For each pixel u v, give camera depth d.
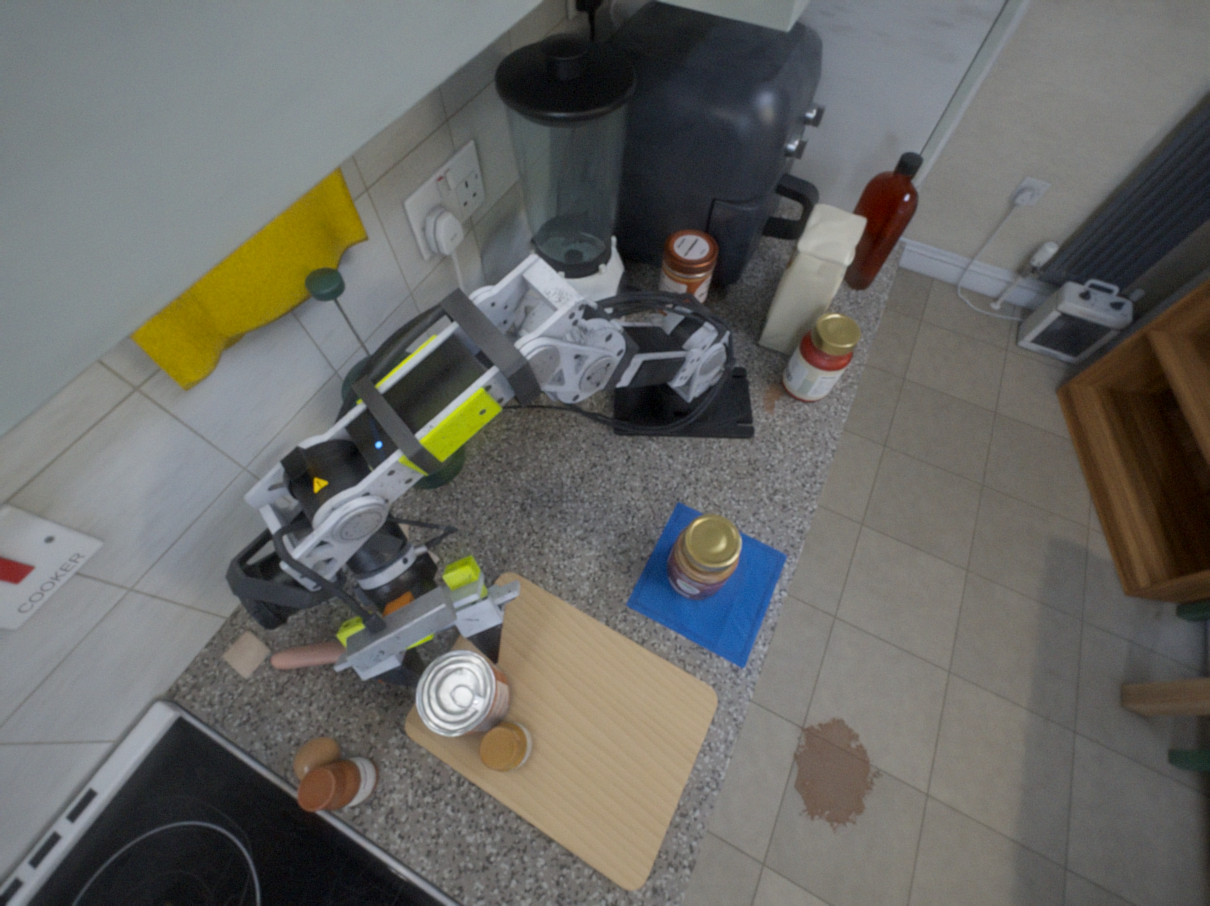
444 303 0.399
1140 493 1.644
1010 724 1.389
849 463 1.761
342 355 0.625
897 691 1.425
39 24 0.098
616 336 0.463
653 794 0.536
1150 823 1.287
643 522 0.698
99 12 0.105
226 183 0.140
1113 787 1.322
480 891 0.512
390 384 0.403
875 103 0.822
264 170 0.147
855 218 0.708
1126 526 1.590
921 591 1.556
